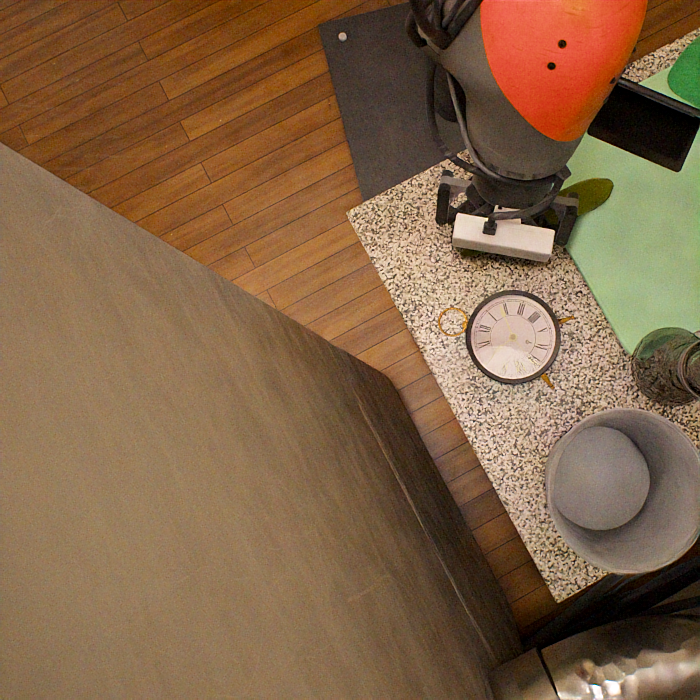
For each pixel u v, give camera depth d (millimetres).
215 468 306
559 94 564
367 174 1817
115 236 338
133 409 258
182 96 1860
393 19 1875
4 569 154
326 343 920
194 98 1860
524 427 834
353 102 1844
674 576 1414
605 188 830
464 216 716
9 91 1863
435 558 839
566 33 526
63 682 154
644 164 873
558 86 557
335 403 721
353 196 1823
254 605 271
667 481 767
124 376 266
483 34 555
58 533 179
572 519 817
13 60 1875
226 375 396
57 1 1898
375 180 1815
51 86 1865
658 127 878
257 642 257
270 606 285
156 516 233
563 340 848
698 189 869
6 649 143
